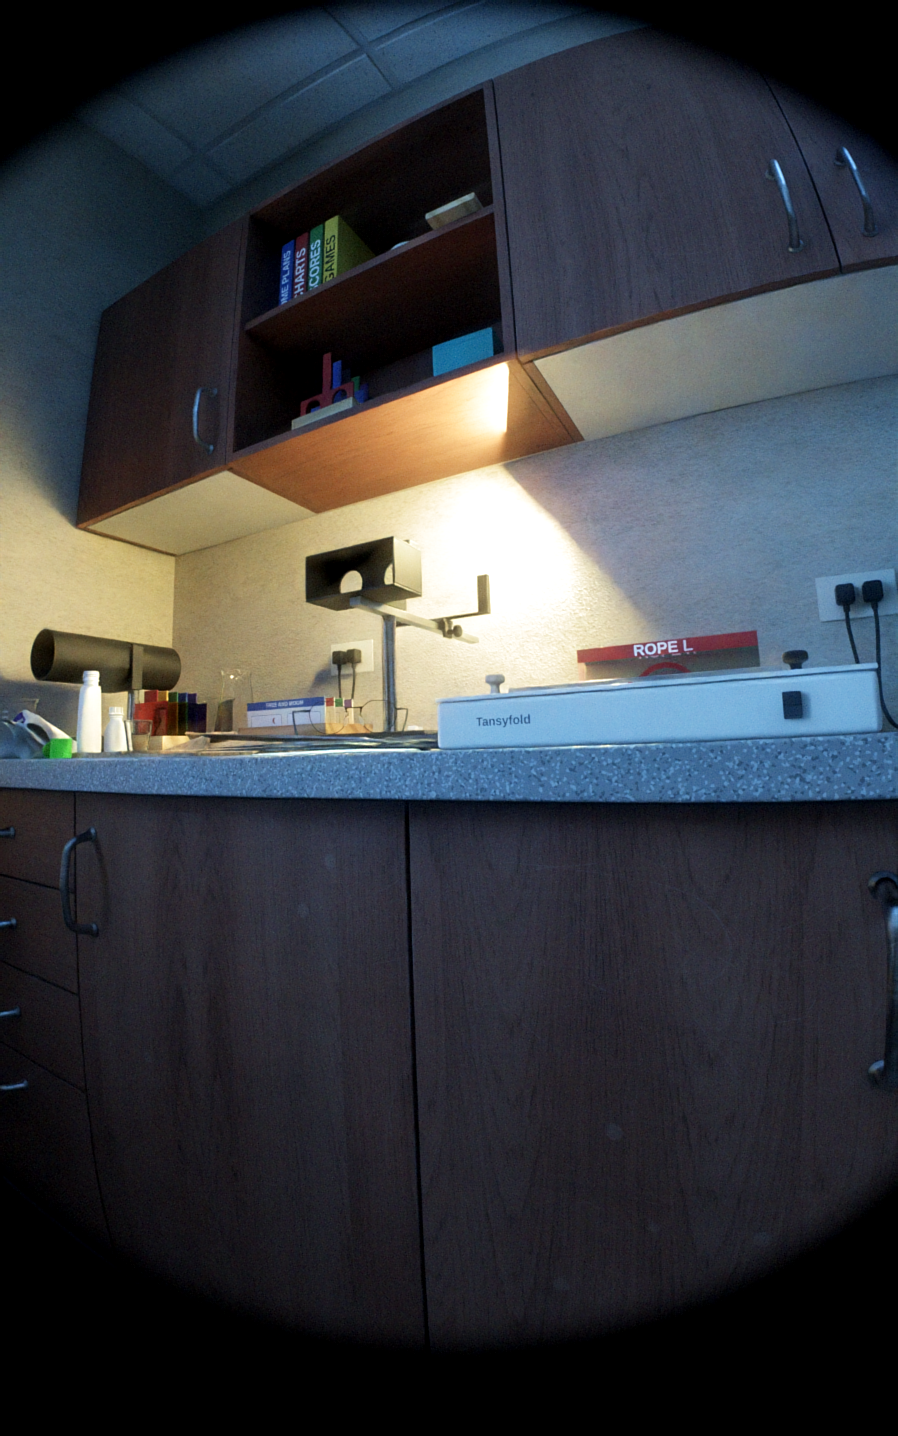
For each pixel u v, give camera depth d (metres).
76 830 0.787
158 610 1.591
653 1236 0.397
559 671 1.085
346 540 1.354
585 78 0.829
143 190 1.581
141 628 1.540
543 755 0.438
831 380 0.881
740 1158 0.378
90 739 0.877
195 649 1.570
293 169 1.605
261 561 1.480
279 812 0.609
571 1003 0.450
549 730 0.513
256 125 1.494
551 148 0.847
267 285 1.234
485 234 0.950
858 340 0.778
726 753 0.379
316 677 1.360
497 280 1.059
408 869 0.535
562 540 1.105
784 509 0.927
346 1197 0.530
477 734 0.545
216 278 1.217
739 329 0.772
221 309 1.192
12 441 1.260
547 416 1.002
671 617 0.999
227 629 1.517
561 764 0.431
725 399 0.948
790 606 0.912
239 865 0.630
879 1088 0.342
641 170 0.773
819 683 0.418
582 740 0.498
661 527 1.020
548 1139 0.446
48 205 1.314
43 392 1.327
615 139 0.796
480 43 1.277
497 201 0.885
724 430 0.981
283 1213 0.565
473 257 1.001
